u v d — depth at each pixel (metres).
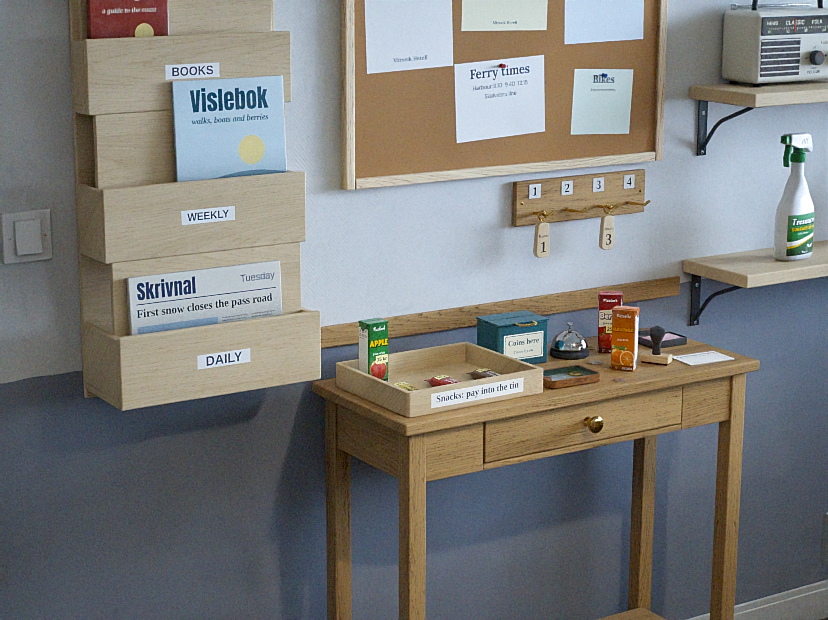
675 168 3.658
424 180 3.299
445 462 3.064
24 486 2.997
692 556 3.907
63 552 3.061
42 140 2.895
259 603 3.304
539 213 3.434
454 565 3.542
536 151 3.438
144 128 2.911
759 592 4.049
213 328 2.946
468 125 3.337
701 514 3.896
